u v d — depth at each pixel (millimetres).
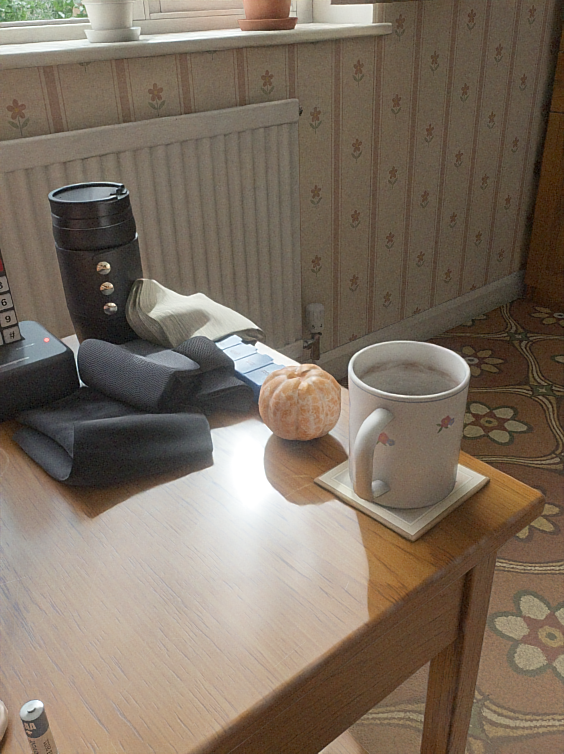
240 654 388
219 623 408
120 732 349
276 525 481
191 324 699
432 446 455
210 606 419
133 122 1226
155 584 436
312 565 446
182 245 1382
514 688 1058
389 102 1673
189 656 388
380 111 1665
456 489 502
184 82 1318
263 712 361
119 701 365
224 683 372
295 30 1404
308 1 1660
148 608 419
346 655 396
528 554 1304
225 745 350
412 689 1062
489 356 2002
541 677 1073
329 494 508
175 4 1477
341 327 1862
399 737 995
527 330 2143
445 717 608
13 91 1133
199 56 1318
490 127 1954
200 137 1314
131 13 1239
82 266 655
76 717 357
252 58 1392
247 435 580
